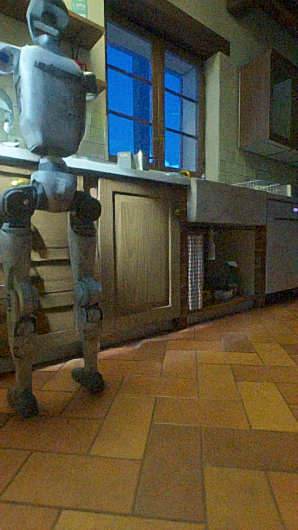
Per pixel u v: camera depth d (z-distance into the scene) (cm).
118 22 218.8
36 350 119.3
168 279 163.6
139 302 150.9
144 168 176.7
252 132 276.6
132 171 142.0
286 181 352.9
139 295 150.7
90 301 101.9
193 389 104.5
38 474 66.9
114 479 65.4
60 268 124.6
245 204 197.9
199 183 168.6
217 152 275.0
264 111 265.9
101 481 64.8
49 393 102.6
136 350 142.5
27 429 83.0
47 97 86.7
